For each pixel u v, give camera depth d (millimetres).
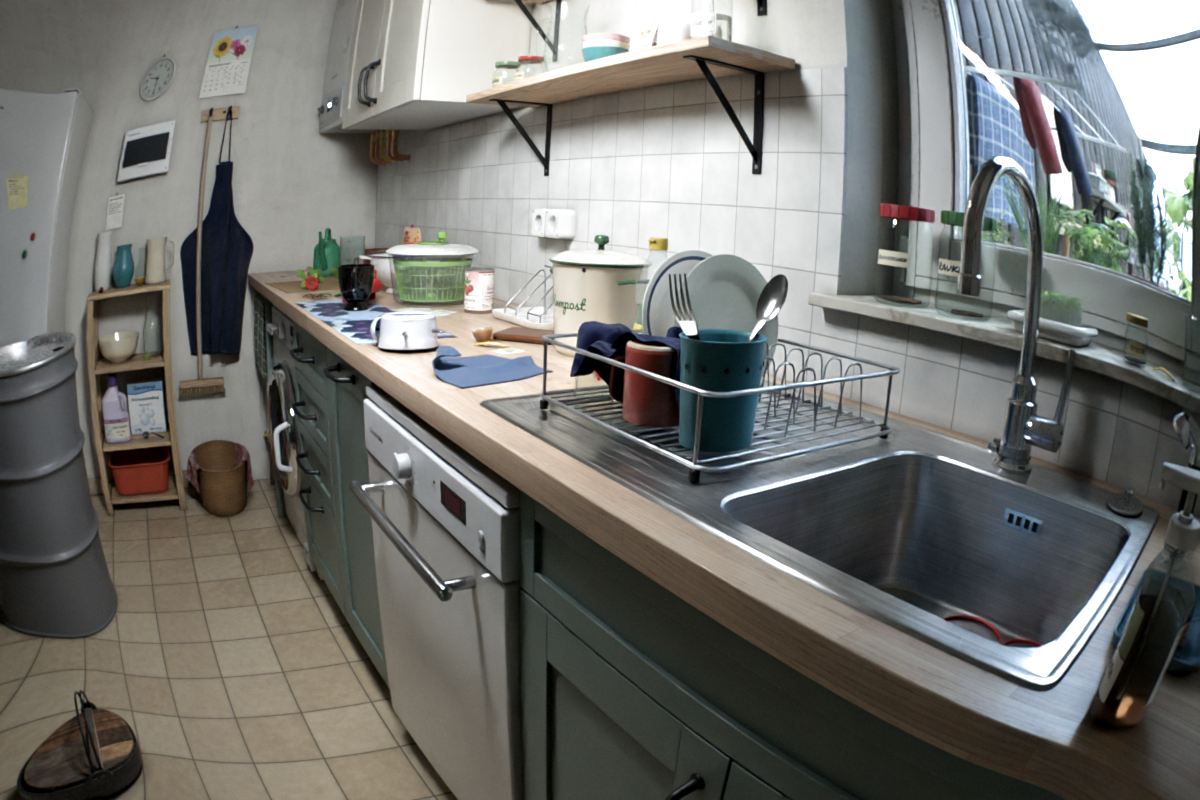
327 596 2218
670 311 1118
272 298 2307
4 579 1340
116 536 2296
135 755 1017
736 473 836
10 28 1854
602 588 783
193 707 1463
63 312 2307
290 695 1666
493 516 927
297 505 2469
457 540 1056
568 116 1820
